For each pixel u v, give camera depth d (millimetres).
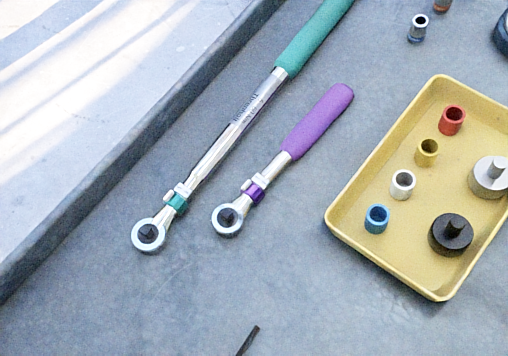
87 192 620
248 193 622
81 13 1828
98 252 628
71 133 1666
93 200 638
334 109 660
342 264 607
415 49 704
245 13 690
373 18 725
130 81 1723
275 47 717
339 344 577
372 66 698
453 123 629
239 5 1808
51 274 621
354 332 580
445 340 573
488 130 654
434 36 709
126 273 617
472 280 594
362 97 683
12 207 1587
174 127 682
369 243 611
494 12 717
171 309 599
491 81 681
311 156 657
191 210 640
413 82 686
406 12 725
